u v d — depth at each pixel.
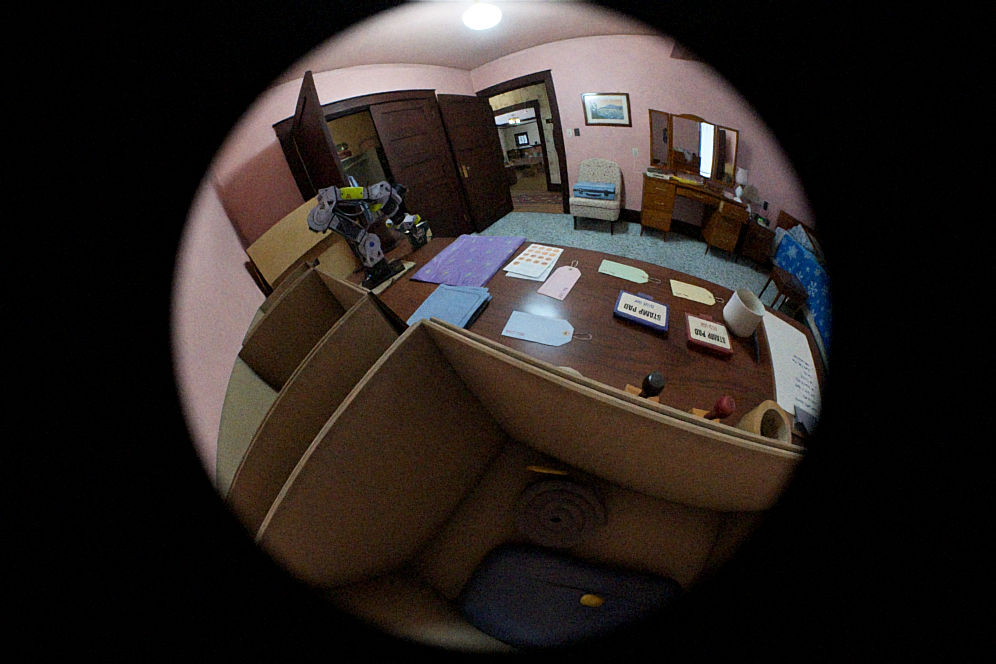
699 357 0.231
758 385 0.148
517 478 0.195
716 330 0.234
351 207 0.857
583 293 0.391
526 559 0.104
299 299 0.266
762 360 0.165
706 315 0.260
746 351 0.194
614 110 1.242
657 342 0.275
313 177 0.861
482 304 0.425
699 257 1.480
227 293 0.232
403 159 1.537
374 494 0.072
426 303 0.455
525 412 0.091
